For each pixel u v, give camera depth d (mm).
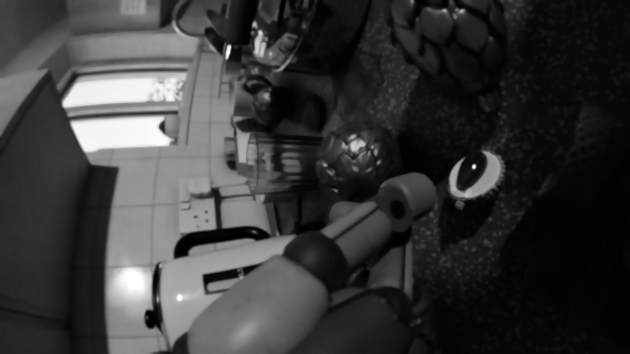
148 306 346
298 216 277
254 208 569
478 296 115
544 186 70
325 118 287
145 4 758
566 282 59
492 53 73
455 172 119
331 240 55
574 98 60
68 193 320
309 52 219
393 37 110
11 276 125
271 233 542
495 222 109
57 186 278
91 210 382
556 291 62
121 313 312
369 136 144
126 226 408
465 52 77
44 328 165
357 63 218
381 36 182
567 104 64
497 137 105
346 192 146
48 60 525
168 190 499
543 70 72
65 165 308
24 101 158
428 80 145
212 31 595
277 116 373
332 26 192
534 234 75
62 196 296
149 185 483
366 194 144
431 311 124
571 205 61
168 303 175
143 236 416
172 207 482
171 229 454
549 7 56
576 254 61
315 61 236
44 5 480
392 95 181
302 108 350
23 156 173
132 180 469
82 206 374
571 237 65
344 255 54
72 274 293
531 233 75
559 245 61
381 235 60
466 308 122
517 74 87
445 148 140
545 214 68
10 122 134
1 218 122
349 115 239
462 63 81
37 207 212
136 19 801
